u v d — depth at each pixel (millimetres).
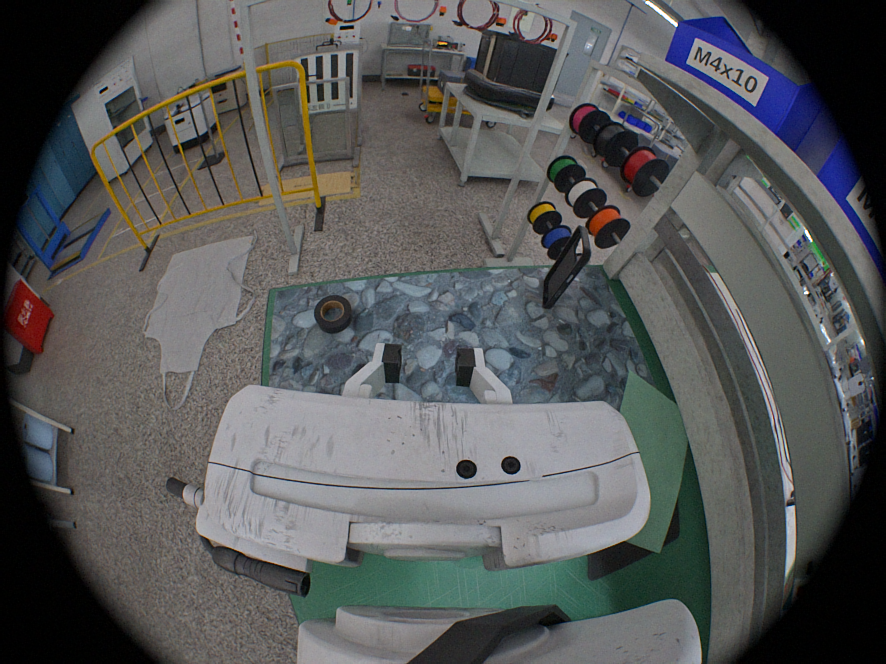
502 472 102
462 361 159
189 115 1681
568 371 452
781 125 66
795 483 143
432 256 1576
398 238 1609
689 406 399
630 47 2868
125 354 944
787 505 289
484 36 1224
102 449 651
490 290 509
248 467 88
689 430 394
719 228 294
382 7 2268
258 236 1482
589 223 864
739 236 260
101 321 967
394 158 2077
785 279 233
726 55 75
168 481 80
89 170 1599
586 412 125
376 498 92
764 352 238
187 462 825
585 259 380
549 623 68
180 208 1540
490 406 127
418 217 1726
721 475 303
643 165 575
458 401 402
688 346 403
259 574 65
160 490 709
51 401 547
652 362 494
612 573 286
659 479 368
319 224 1571
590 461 105
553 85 847
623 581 277
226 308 1208
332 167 1922
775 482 185
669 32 2253
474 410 124
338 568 262
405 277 495
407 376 409
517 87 1443
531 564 76
